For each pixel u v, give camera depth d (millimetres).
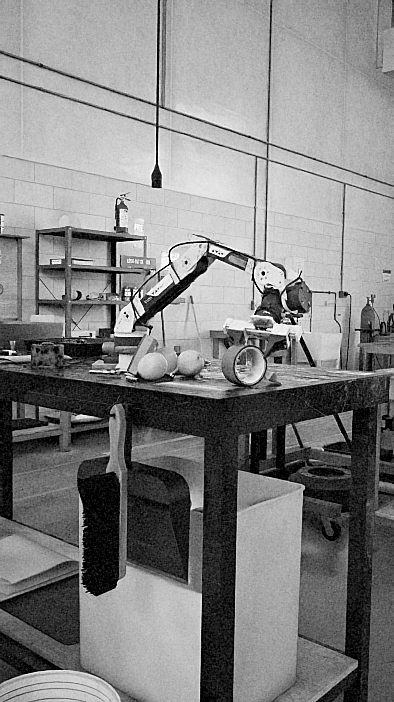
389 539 3369
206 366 1945
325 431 6318
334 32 9313
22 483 4308
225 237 7742
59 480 4396
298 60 8677
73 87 5988
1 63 5431
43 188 5806
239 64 7760
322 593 2716
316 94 9051
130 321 1861
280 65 8379
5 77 5438
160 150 6862
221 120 7570
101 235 6072
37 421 5308
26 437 4988
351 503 1828
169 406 1355
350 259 10023
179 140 7067
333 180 9502
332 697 1728
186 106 7120
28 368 1795
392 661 2199
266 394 1387
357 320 10298
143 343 1577
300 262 8746
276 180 8453
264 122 8191
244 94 7862
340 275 9821
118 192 6461
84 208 6158
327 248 9497
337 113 9498
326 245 9471
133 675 1625
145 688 1598
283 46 8405
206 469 1343
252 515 1512
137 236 6042
